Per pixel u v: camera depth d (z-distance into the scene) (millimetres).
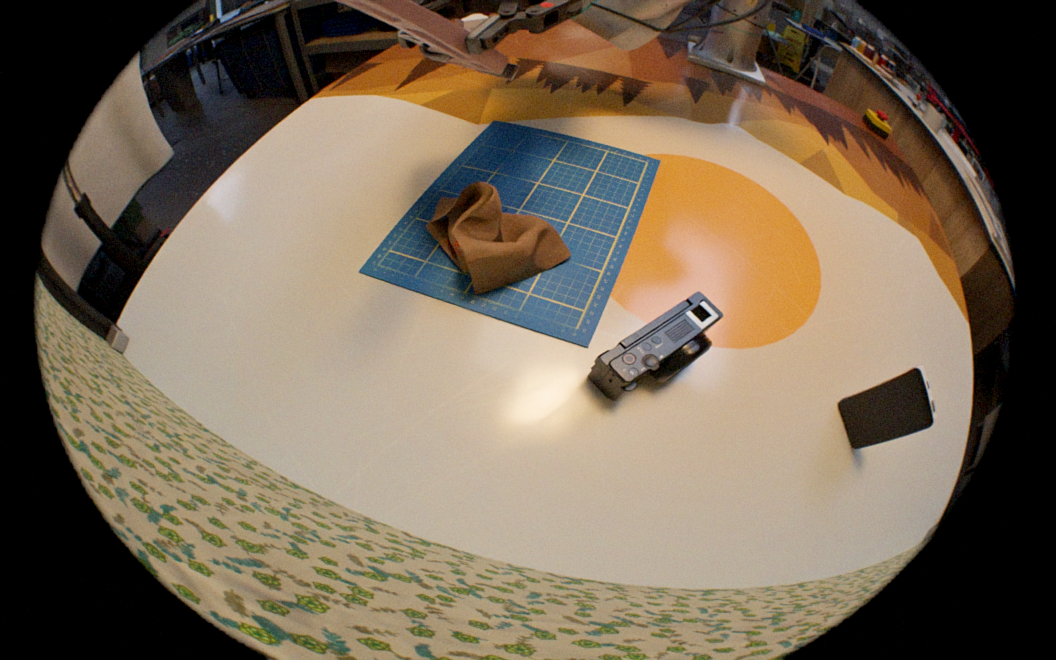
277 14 1155
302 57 1677
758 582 226
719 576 236
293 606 72
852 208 463
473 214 319
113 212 419
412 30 177
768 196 453
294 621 61
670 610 166
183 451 176
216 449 235
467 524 268
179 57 1554
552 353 342
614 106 536
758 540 252
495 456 297
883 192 503
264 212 419
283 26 1272
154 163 474
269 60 1576
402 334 346
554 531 266
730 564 242
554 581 221
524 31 719
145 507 71
